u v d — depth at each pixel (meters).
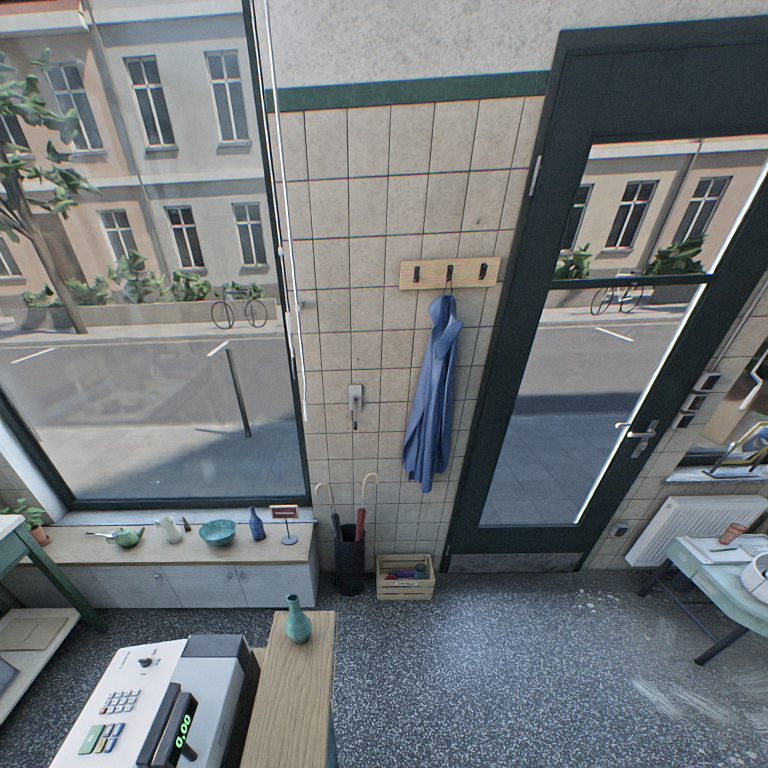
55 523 2.484
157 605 2.456
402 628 2.351
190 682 0.809
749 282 1.458
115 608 2.577
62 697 2.072
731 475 2.109
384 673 2.111
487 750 1.775
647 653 2.147
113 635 2.395
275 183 1.310
